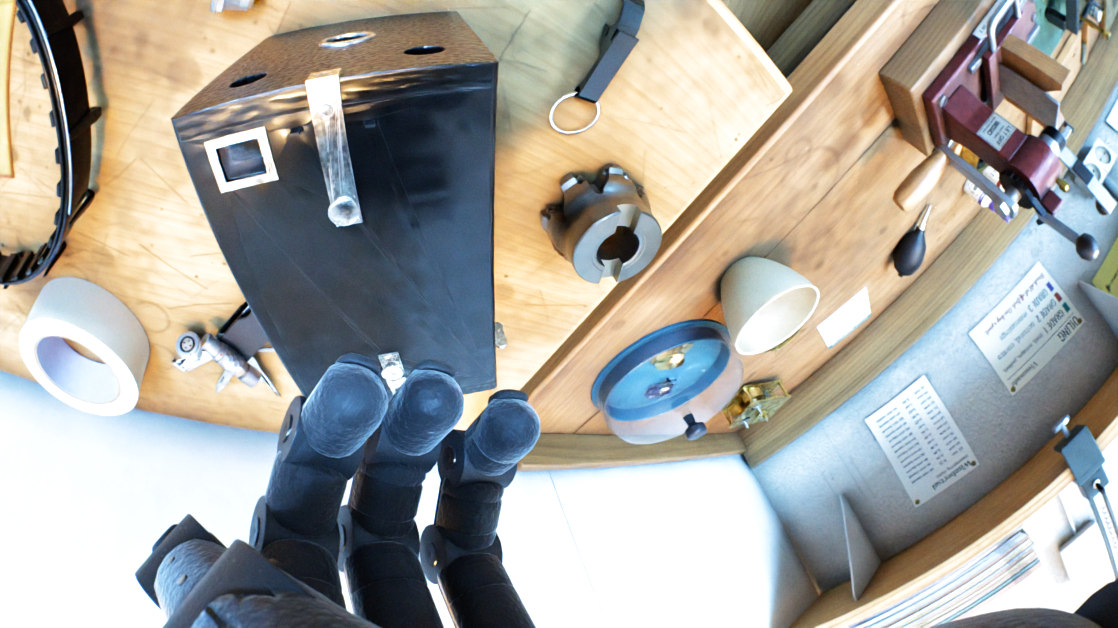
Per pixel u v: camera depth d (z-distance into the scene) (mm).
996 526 326
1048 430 423
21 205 97
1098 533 267
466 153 111
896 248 532
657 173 275
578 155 246
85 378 181
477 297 154
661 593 492
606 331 428
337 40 116
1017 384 491
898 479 632
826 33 303
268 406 310
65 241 132
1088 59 316
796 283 355
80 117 88
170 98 127
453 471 98
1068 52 279
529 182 249
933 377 625
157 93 121
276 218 102
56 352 156
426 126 101
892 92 285
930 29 234
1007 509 342
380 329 149
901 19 237
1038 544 375
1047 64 160
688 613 487
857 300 609
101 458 201
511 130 219
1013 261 524
